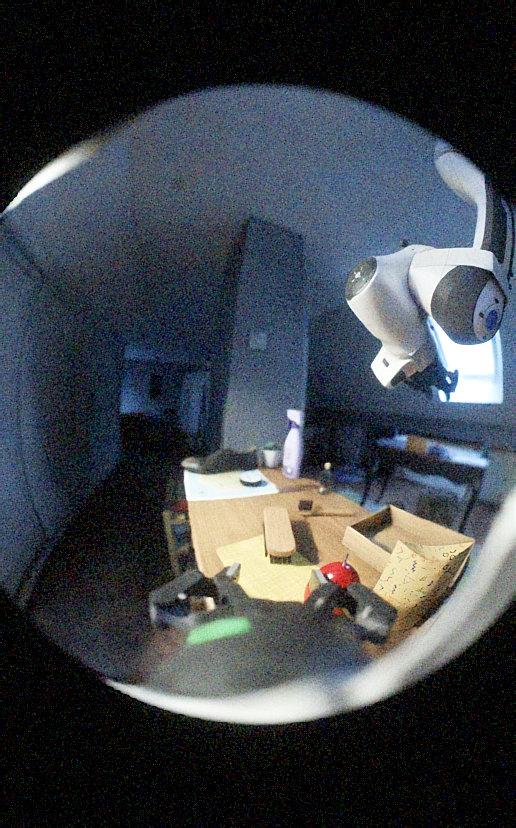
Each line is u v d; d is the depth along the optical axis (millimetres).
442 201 293
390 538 282
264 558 267
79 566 547
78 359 1200
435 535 224
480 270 64
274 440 972
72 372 1137
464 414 1595
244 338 890
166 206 688
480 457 800
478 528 795
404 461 1300
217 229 980
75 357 1154
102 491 1579
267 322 935
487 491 1111
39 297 500
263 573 230
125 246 913
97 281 1025
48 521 591
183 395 2098
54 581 292
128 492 1743
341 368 2911
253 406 921
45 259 396
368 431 3375
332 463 3601
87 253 688
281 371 975
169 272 1460
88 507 1209
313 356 3171
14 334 387
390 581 107
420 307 180
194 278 1611
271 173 514
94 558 690
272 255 932
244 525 369
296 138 259
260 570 237
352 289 200
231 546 294
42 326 626
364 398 3091
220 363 1130
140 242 971
